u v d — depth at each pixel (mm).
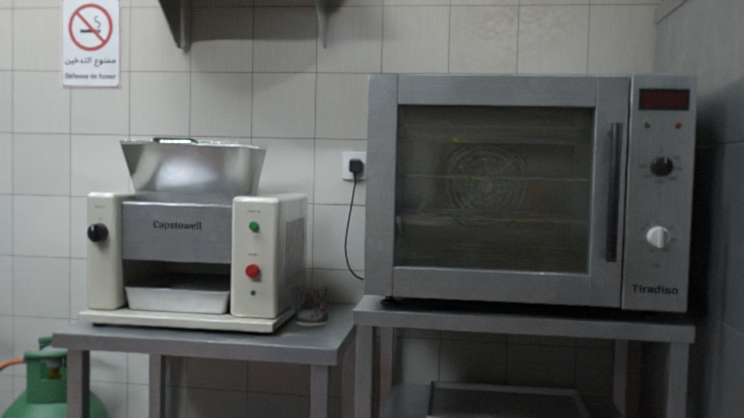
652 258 1468
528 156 1497
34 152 2288
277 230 1726
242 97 2188
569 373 2097
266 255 1727
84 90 2255
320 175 2167
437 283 1530
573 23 2047
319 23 2036
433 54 2105
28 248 2307
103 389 2296
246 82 2184
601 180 1474
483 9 2079
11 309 2326
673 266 1463
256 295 1735
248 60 2180
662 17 1918
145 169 1832
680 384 1489
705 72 1574
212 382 2246
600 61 2042
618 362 2010
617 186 1412
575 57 2051
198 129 2212
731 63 1423
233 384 2237
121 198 1804
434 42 2102
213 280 2049
